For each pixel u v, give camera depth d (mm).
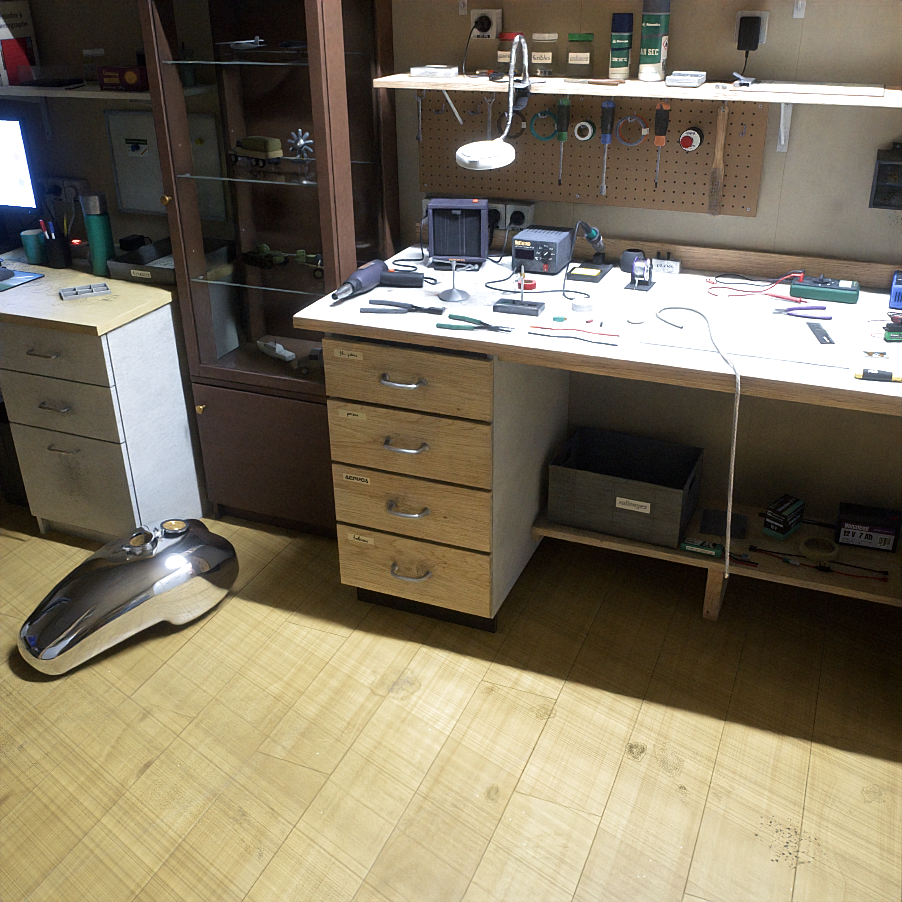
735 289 2365
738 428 2693
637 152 2449
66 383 2662
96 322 2525
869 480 2610
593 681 2366
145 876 1869
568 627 2559
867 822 1961
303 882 1855
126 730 2232
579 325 2152
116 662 2453
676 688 2338
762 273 2464
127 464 2719
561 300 2312
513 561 2549
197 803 2034
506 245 2702
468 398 2186
